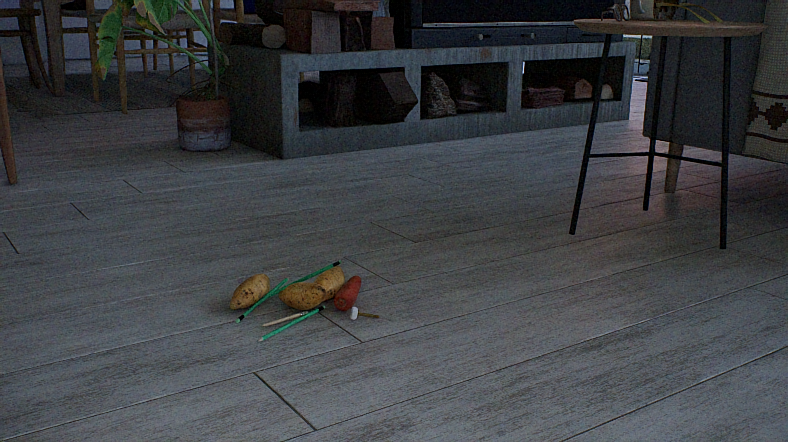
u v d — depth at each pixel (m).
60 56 4.282
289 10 2.881
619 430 1.090
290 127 2.801
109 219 2.061
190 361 1.278
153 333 1.380
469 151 3.005
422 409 1.139
